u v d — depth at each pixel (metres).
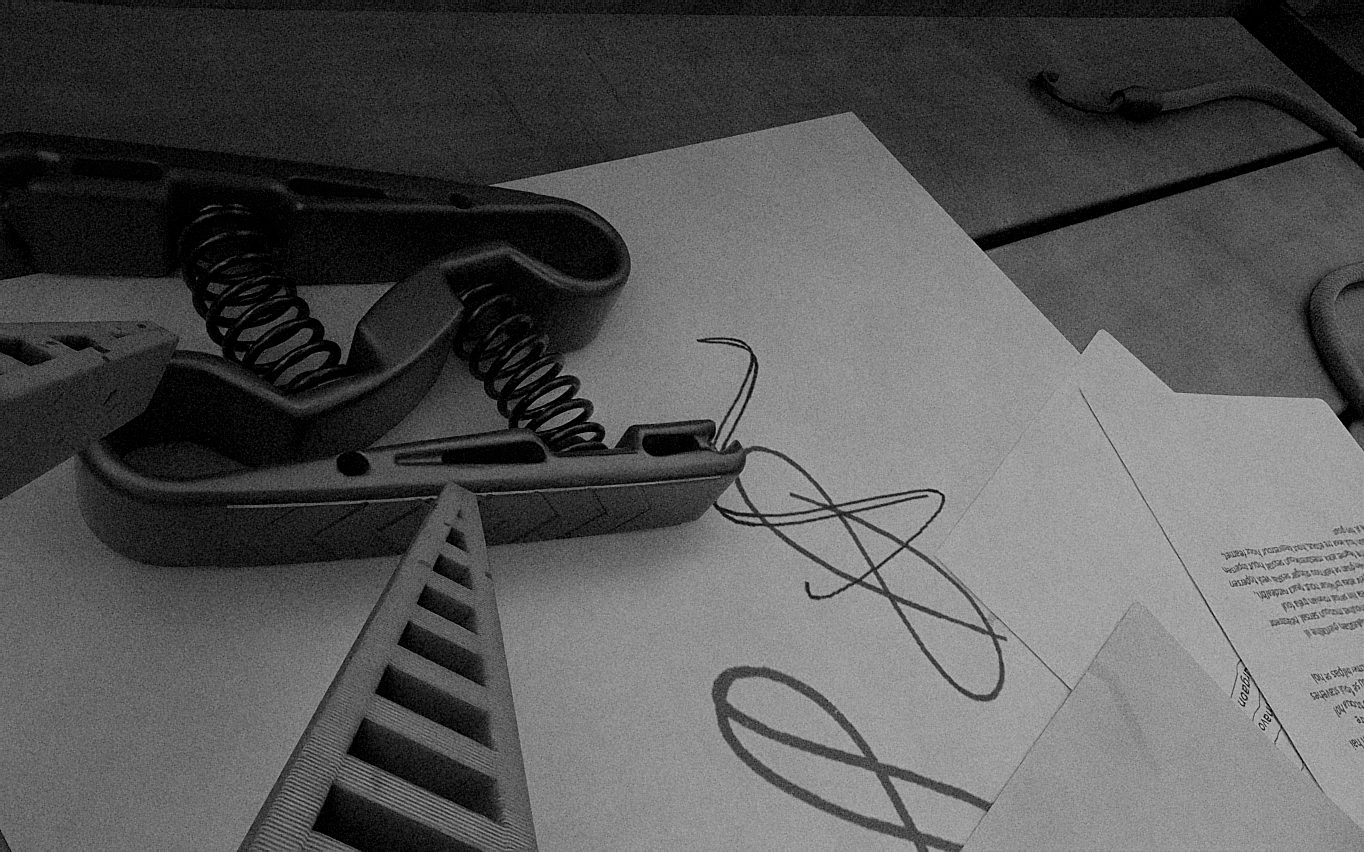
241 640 0.147
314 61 0.229
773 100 0.316
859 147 0.323
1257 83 0.555
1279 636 0.266
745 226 0.268
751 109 0.307
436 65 0.249
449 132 0.236
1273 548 0.291
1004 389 0.279
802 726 0.183
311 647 0.151
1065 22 0.496
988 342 0.289
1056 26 0.486
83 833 0.126
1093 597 0.242
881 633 0.205
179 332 0.172
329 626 0.154
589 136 0.260
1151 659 0.237
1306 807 0.230
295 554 0.153
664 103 0.286
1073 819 0.198
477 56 0.259
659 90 0.289
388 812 0.066
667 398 0.217
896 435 0.245
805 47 0.349
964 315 0.292
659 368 0.221
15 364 0.090
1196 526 0.279
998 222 0.337
